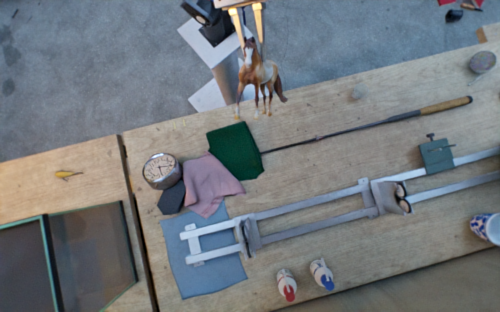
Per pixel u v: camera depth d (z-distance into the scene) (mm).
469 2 1685
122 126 1571
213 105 1577
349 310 627
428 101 779
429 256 729
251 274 719
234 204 740
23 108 1577
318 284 718
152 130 761
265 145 760
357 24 1659
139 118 1577
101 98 1589
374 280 720
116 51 1623
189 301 710
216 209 734
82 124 1570
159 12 1655
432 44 1649
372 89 782
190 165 719
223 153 740
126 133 760
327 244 730
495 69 793
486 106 779
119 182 744
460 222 740
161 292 712
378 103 777
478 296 552
